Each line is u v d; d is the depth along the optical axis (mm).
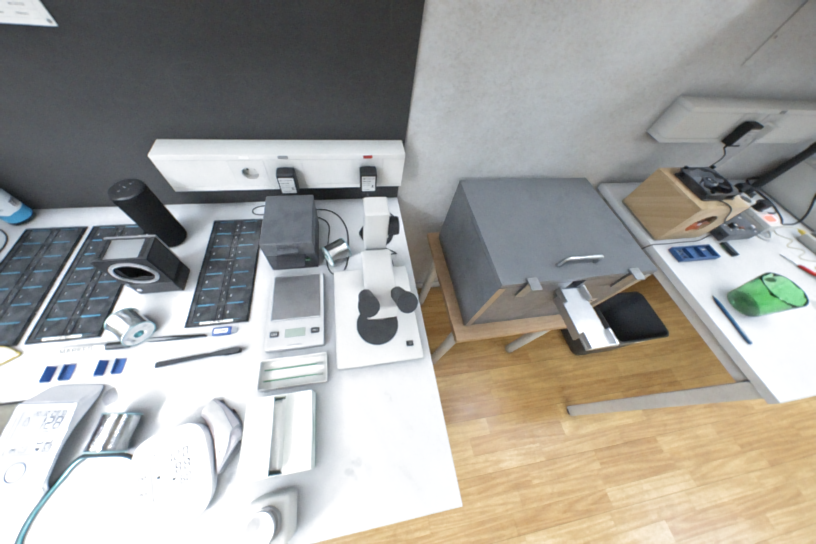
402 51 569
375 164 723
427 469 520
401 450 532
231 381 567
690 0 578
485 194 815
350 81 601
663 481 1174
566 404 1307
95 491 456
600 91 722
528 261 690
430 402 585
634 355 1484
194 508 440
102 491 457
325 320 660
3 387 521
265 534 374
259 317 647
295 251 643
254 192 815
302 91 603
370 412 562
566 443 1215
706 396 764
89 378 543
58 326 587
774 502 1175
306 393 526
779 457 1276
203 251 729
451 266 959
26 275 641
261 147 664
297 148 677
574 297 721
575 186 884
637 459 1210
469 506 1060
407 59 582
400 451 531
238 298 664
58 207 755
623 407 1009
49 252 678
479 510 1057
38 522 430
